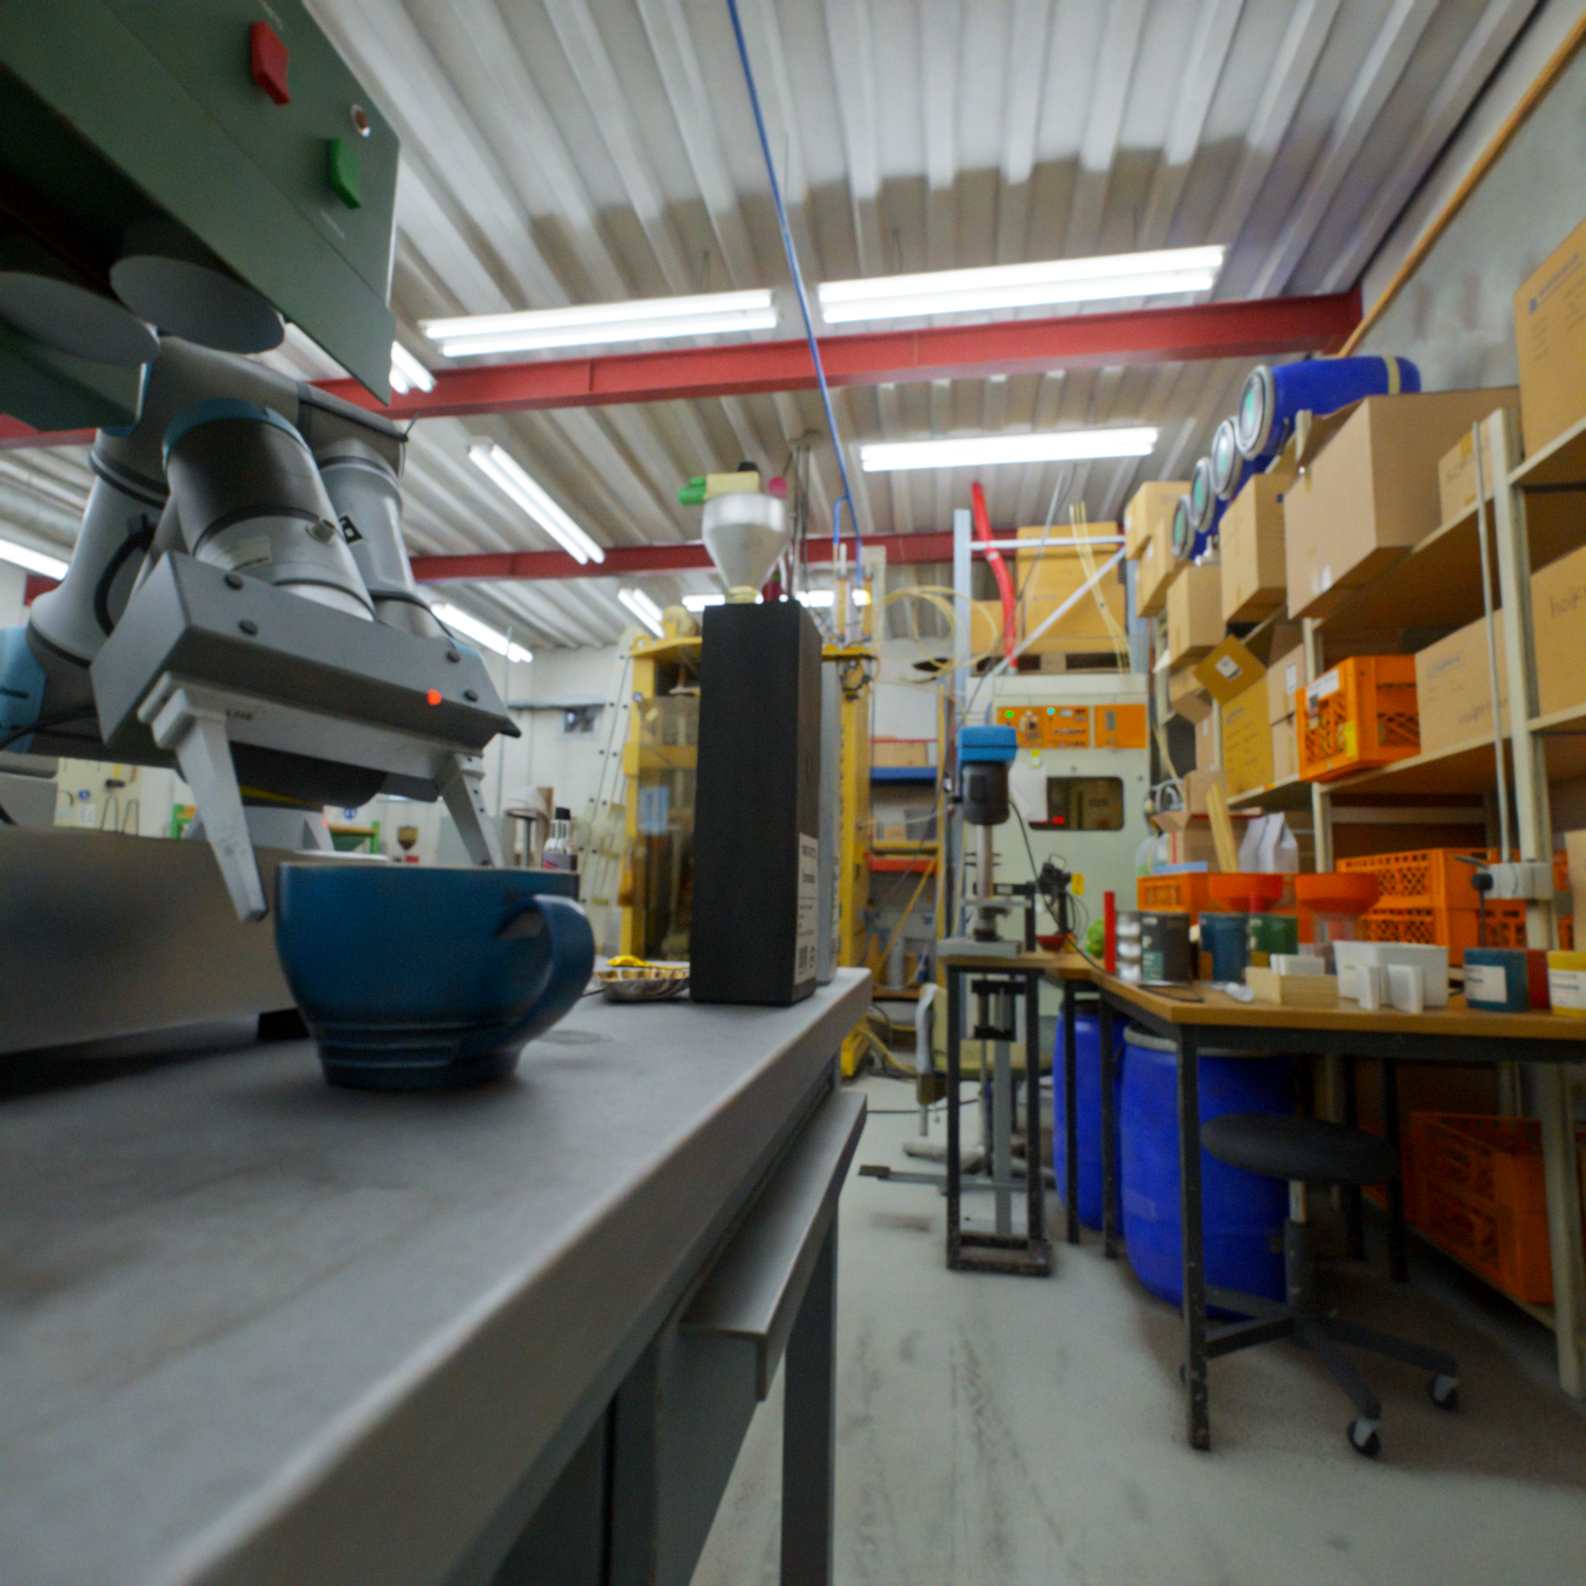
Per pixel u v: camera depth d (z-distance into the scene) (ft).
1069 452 15.102
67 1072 0.950
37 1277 0.452
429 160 10.516
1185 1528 4.214
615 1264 0.591
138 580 1.375
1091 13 8.628
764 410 15.744
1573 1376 5.430
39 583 24.578
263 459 1.286
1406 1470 4.686
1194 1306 4.905
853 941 14.986
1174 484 14.907
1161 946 6.293
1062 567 17.465
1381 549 7.374
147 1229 0.519
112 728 0.993
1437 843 8.976
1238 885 7.860
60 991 0.856
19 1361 0.372
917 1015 9.767
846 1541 4.084
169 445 1.311
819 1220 1.457
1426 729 7.310
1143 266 10.643
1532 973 5.317
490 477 18.484
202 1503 0.289
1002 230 11.268
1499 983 5.101
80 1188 0.587
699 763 1.738
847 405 15.425
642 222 11.356
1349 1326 5.463
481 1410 0.421
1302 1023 4.924
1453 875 7.037
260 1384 0.359
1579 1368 5.426
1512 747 6.453
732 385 13.658
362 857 1.299
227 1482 0.299
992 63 9.161
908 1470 4.603
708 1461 1.190
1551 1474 4.677
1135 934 6.680
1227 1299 5.986
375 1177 0.621
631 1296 0.621
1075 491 18.269
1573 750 6.522
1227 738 12.165
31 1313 0.414
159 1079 0.925
